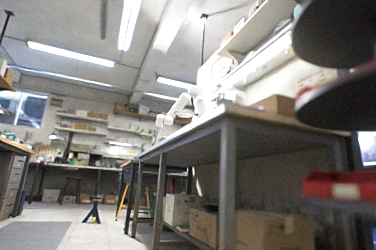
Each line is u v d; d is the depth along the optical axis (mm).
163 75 4792
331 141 973
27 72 5049
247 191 1587
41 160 4262
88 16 3197
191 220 1397
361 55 787
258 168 1516
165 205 1900
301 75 1292
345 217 903
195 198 1742
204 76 2655
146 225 2793
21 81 5088
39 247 1654
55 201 4739
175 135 1216
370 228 897
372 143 2465
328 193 531
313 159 1137
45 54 4260
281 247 836
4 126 4784
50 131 5095
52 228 2289
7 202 2496
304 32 692
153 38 3543
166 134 5913
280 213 1022
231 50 1841
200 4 2863
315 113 645
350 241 885
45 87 5251
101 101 5652
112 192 5106
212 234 1146
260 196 1456
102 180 5290
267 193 1401
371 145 2471
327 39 717
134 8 2880
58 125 5005
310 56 811
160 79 4792
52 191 4754
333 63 846
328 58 817
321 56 807
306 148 1088
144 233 2343
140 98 5531
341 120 691
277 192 1326
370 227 899
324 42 732
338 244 892
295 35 708
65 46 3960
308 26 666
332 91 501
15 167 2564
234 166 755
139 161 2425
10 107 7847
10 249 1566
